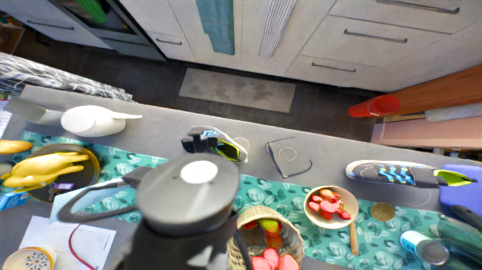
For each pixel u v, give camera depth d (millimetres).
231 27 707
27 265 315
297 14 597
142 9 710
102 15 761
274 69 1054
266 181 342
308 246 328
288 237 292
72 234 327
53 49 1343
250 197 339
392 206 336
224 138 253
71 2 707
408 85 1000
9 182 242
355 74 944
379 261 325
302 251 253
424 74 860
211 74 1316
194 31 802
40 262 316
